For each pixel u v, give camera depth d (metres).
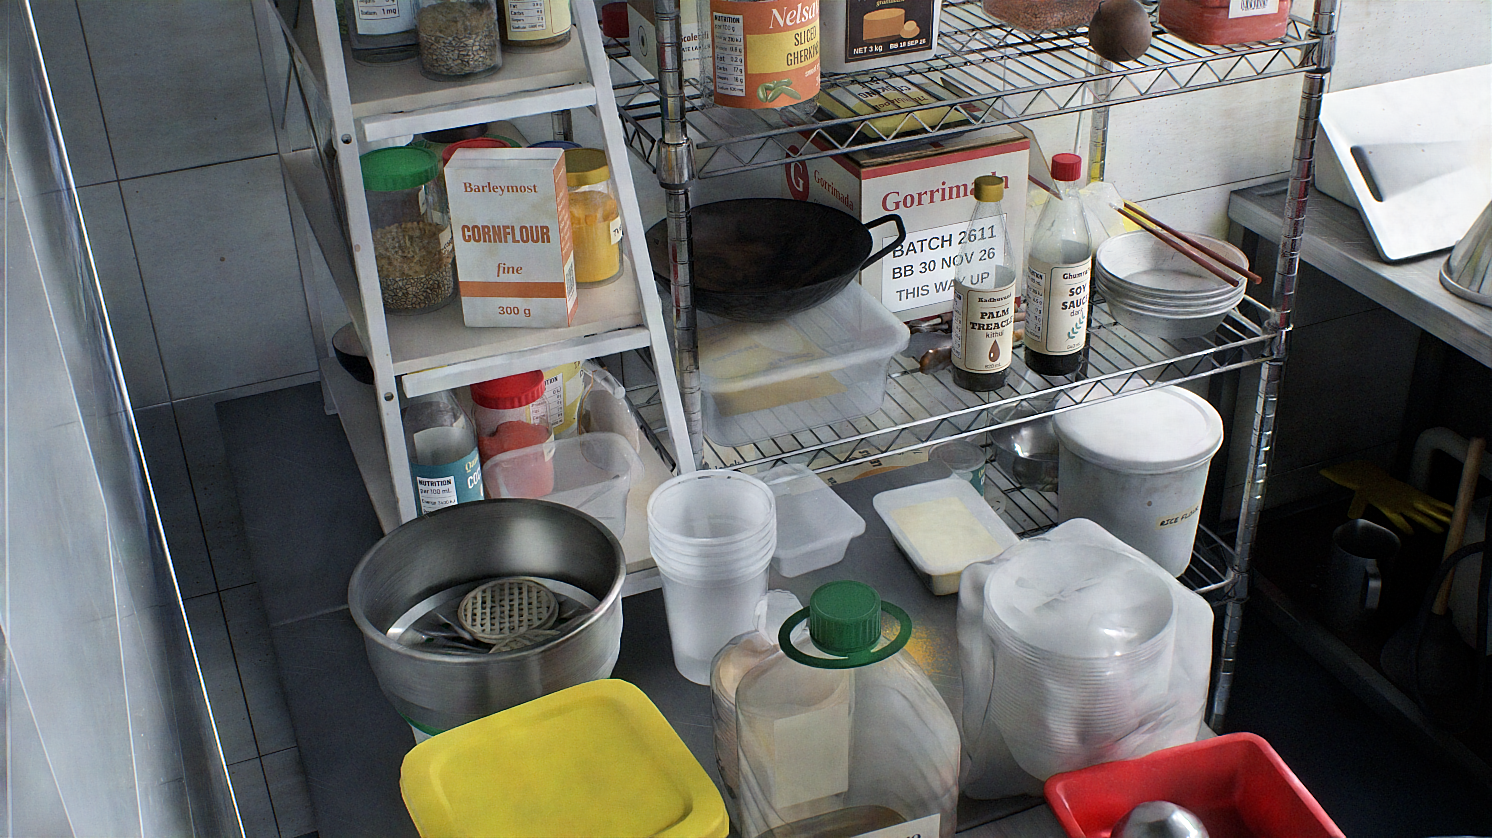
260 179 1.927
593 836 1.023
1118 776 1.313
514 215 1.348
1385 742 2.652
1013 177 1.989
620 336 1.409
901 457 2.318
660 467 1.697
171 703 1.470
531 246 1.362
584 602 1.391
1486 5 2.558
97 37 1.780
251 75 1.866
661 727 1.105
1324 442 2.894
